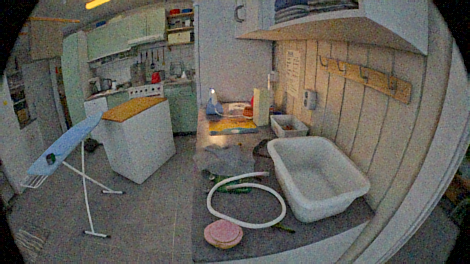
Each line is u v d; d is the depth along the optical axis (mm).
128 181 1933
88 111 2368
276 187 622
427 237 870
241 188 617
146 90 2442
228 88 1447
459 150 161
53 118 2540
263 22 622
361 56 477
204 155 800
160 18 2171
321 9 295
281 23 498
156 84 2446
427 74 227
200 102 1471
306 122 987
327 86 737
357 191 408
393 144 394
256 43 1297
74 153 2423
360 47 468
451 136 175
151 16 2120
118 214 1469
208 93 1443
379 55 390
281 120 1054
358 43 471
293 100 1128
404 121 342
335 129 719
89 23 2026
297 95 1059
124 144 1671
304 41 856
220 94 1461
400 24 177
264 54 1348
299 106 1053
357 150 579
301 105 1025
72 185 1705
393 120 387
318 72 791
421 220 290
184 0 2326
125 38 2216
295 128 1022
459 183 1006
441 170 205
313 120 907
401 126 356
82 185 1745
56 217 1177
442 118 199
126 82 2676
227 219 457
